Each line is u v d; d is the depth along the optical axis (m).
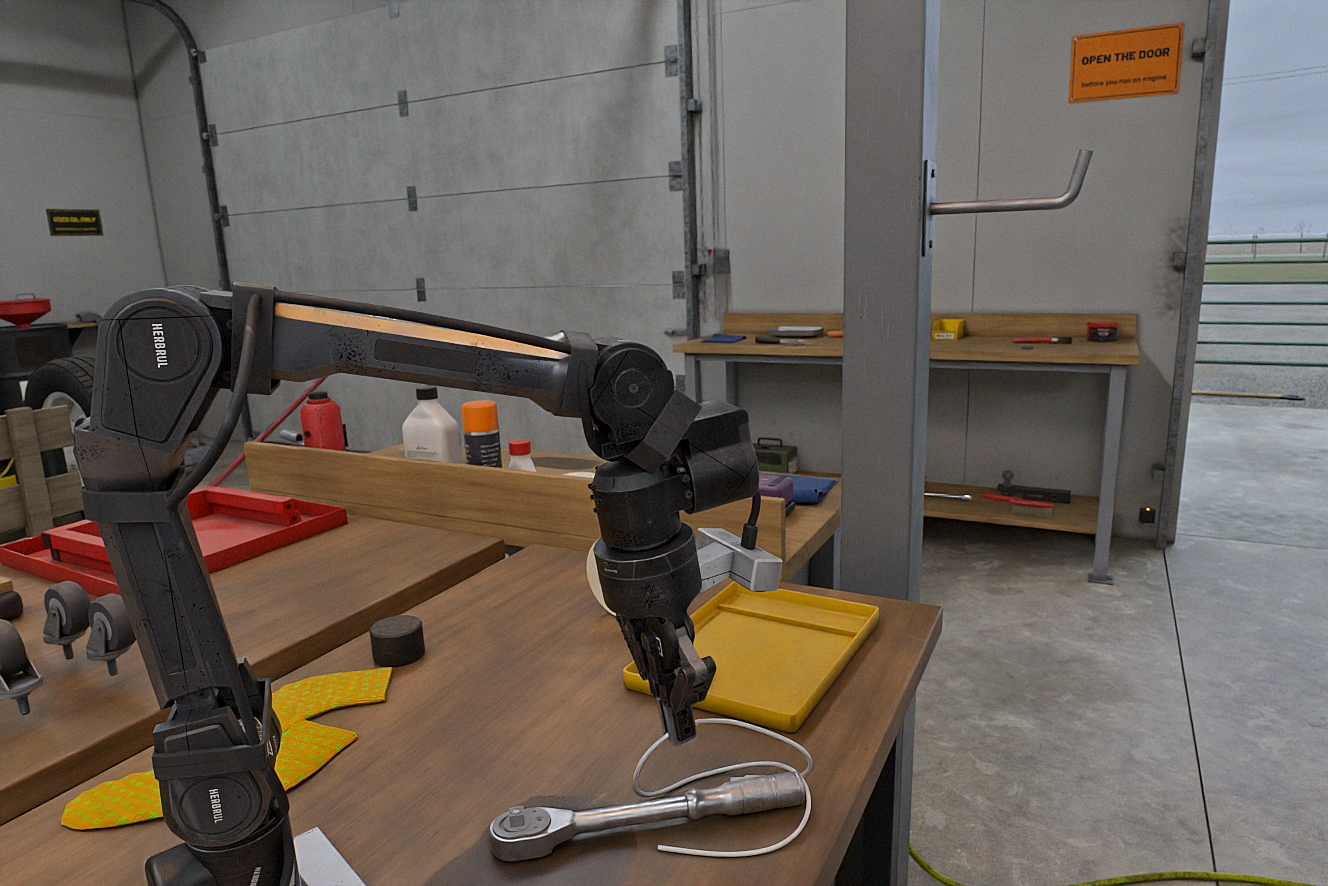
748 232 4.200
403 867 0.641
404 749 0.799
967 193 3.691
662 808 0.670
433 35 4.740
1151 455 3.584
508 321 4.946
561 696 0.887
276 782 0.518
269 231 5.721
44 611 1.155
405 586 1.204
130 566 0.484
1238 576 3.245
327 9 5.126
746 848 0.650
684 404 0.563
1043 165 3.528
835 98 3.859
